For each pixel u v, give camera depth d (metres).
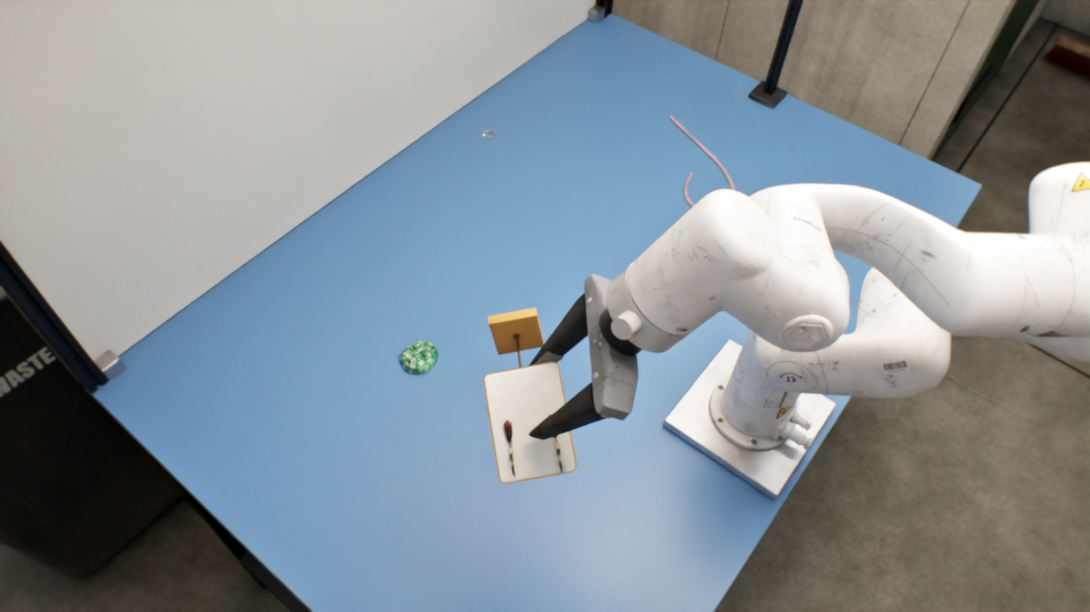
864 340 0.783
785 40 1.487
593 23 1.754
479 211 1.378
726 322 1.243
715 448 1.084
